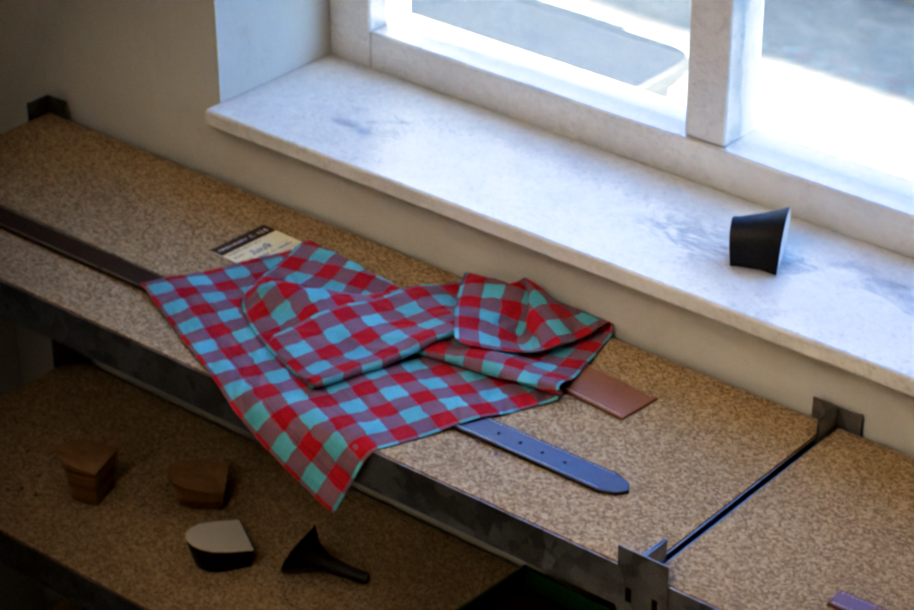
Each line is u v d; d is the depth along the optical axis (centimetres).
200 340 223.8
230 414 219.2
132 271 234.9
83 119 265.5
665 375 221.6
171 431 269.6
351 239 243.0
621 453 209.7
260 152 249.5
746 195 234.2
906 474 208.3
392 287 231.9
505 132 245.8
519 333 226.2
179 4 248.1
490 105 250.6
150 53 254.0
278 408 214.3
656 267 221.4
